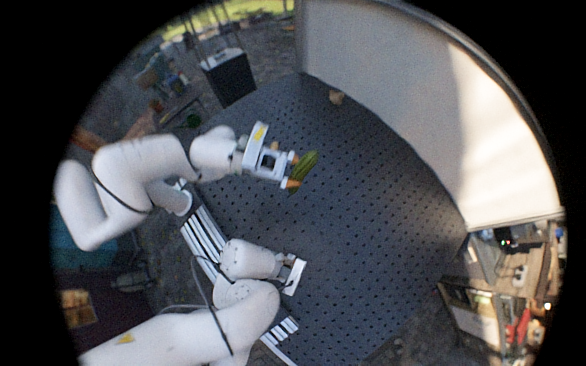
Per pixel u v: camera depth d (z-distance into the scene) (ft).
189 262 4.747
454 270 3.065
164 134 5.330
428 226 1.941
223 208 1.956
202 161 0.798
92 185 0.300
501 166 0.871
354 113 2.109
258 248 0.957
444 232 1.934
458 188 1.767
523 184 0.663
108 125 3.587
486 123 0.737
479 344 2.666
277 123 2.079
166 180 2.009
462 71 0.519
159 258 4.747
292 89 2.169
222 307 0.748
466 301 3.049
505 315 1.570
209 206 1.959
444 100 1.004
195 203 1.809
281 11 8.197
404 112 1.639
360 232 1.930
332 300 1.858
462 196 1.774
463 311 3.208
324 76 2.068
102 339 1.606
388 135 2.073
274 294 0.771
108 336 1.888
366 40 0.956
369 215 1.949
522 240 1.269
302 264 1.123
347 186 1.982
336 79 1.993
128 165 0.375
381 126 2.089
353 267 1.893
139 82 2.081
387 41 0.812
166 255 4.759
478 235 2.001
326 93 2.157
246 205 1.958
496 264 1.945
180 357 0.337
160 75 3.848
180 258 4.751
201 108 5.429
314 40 1.363
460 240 1.930
